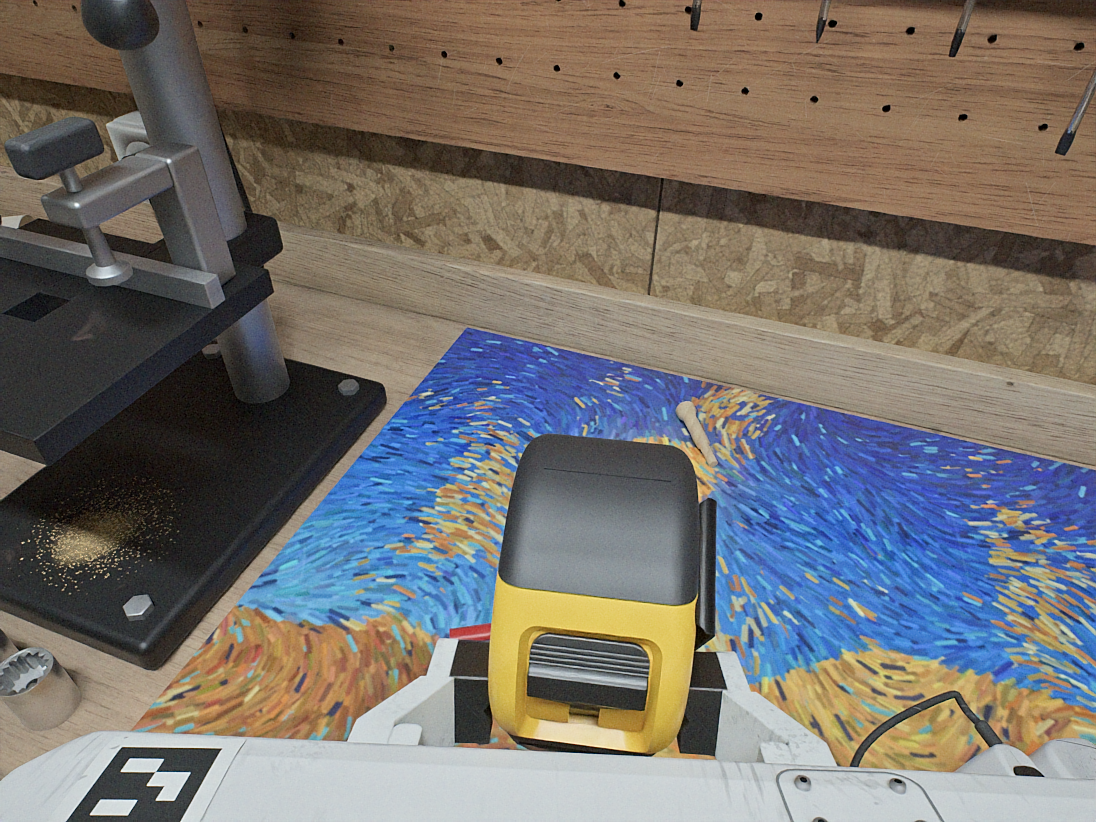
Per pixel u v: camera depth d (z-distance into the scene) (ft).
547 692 0.486
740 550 1.827
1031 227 1.744
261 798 0.386
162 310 1.441
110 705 1.499
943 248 1.931
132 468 1.894
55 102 2.729
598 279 2.364
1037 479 2.038
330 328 2.567
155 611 1.566
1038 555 1.831
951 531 1.886
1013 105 1.610
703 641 0.550
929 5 1.555
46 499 1.807
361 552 1.802
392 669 1.563
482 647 0.573
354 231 2.599
